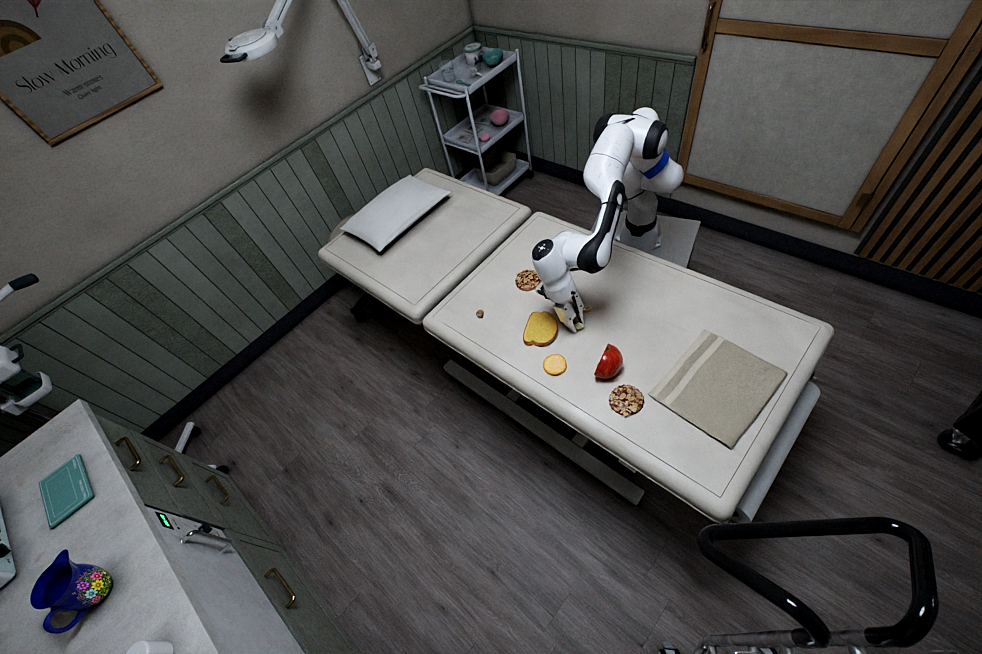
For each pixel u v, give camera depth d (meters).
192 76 1.760
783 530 0.808
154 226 1.903
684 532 1.673
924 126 1.585
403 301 1.641
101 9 1.484
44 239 1.659
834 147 1.822
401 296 1.655
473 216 1.848
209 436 2.330
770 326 1.305
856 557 1.534
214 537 1.304
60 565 0.999
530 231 1.735
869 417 1.792
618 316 1.423
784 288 2.217
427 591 1.715
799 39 1.643
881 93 1.606
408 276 1.708
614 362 1.238
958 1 1.340
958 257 1.838
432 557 1.784
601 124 1.276
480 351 1.446
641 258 1.550
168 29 1.643
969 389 1.784
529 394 1.347
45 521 1.201
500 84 2.807
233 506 1.774
